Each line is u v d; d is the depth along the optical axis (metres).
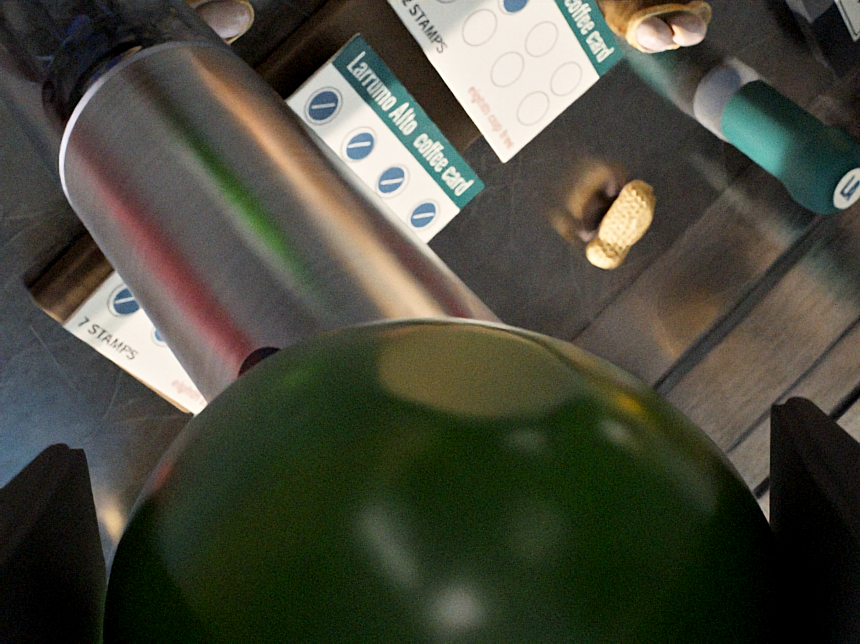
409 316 0.248
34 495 0.098
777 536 0.106
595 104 0.528
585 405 0.091
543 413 0.089
